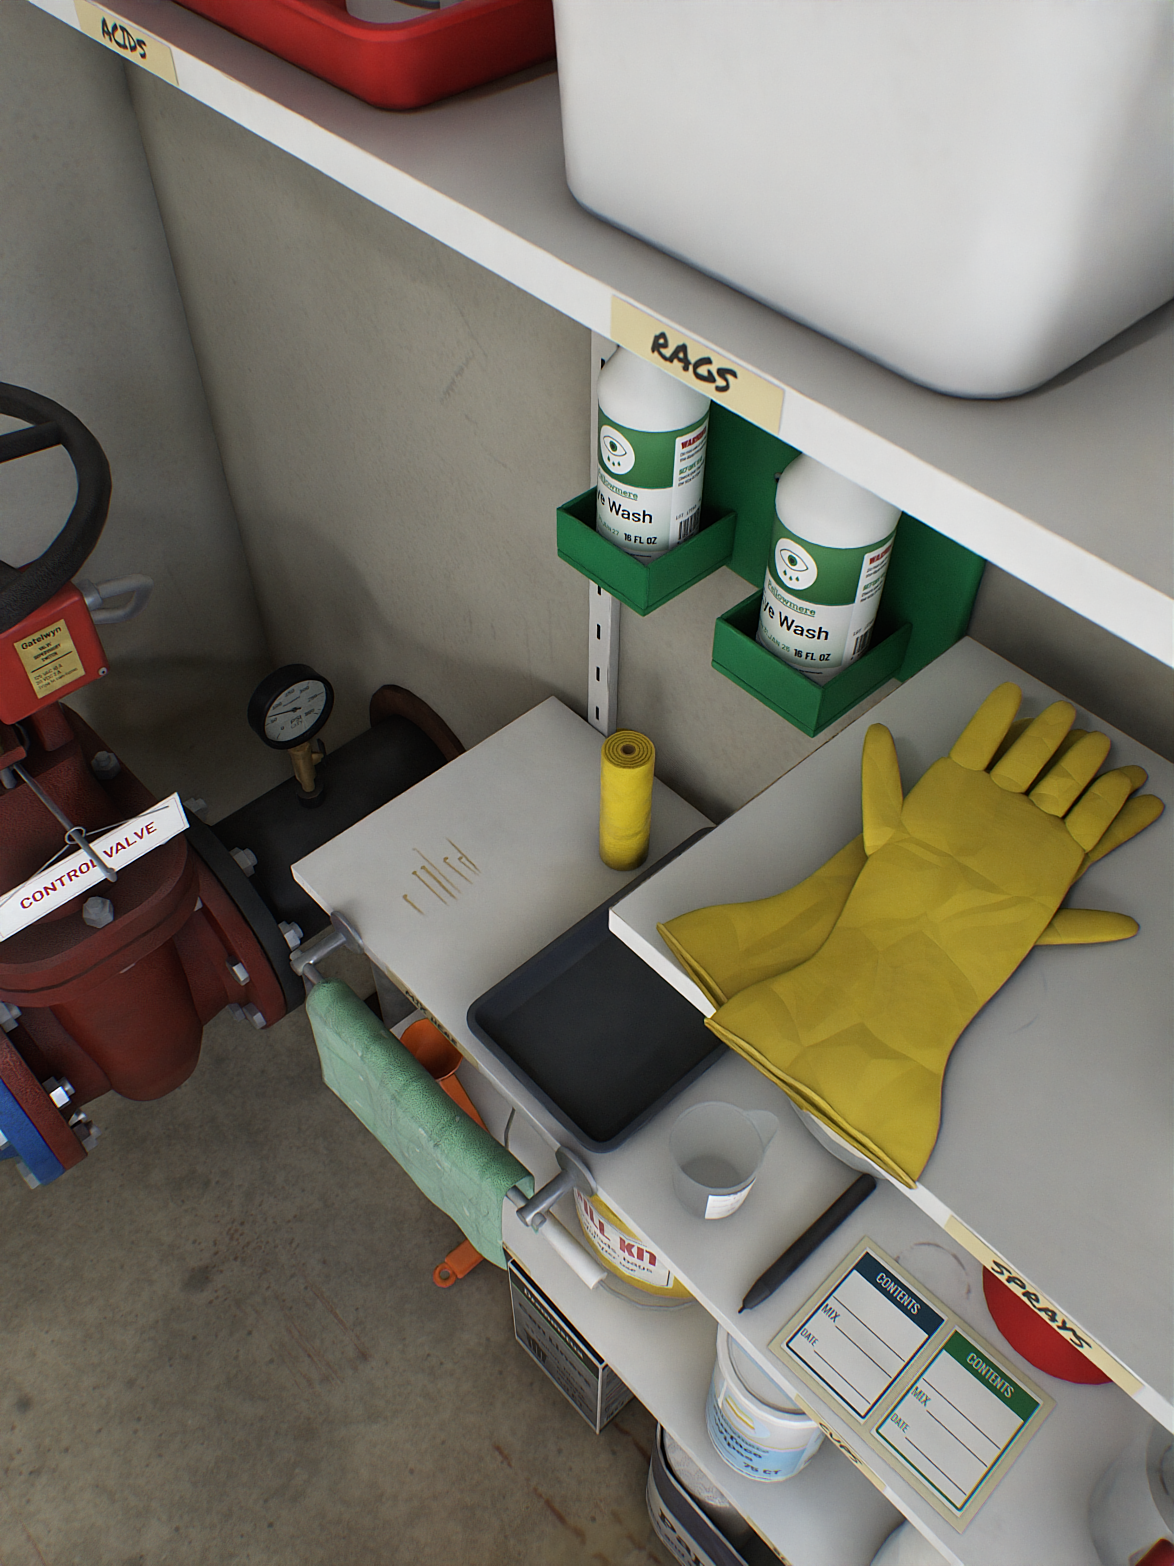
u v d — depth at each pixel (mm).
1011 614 771
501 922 1062
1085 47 289
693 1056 979
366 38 459
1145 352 386
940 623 802
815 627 781
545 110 494
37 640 975
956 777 676
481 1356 1627
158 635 1678
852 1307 862
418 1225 1734
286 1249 1714
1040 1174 568
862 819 660
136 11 558
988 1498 791
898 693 755
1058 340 357
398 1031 1382
